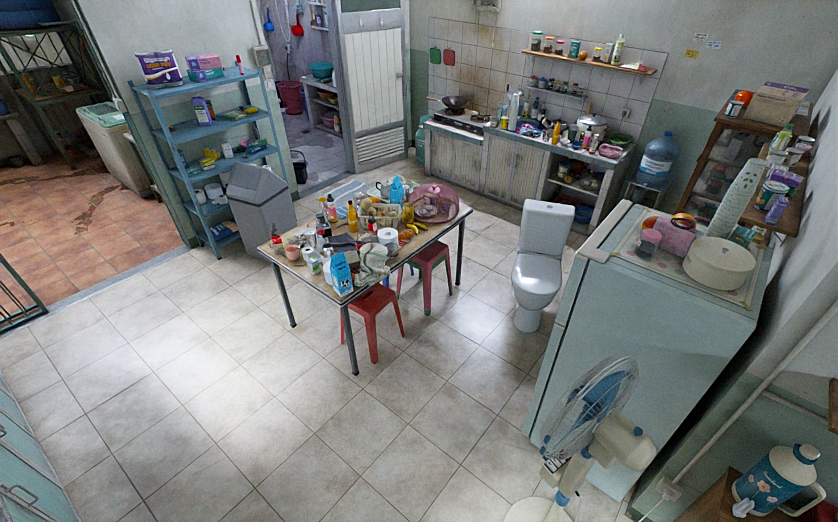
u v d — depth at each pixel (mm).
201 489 2168
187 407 2536
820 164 1789
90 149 5199
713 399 1538
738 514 1386
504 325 3132
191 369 2754
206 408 2534
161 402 2558
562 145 3779
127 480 2195
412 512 2106
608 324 1598
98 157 5207
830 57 2803
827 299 1082
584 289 1586
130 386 2642
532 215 2949
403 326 3100
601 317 1602
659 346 1503
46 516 1633
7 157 4975
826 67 2838
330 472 2252
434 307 3265
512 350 2945
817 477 1351
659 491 1816
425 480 2231
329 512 2097
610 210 4181
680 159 3691
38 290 3310
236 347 2907
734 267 1339
